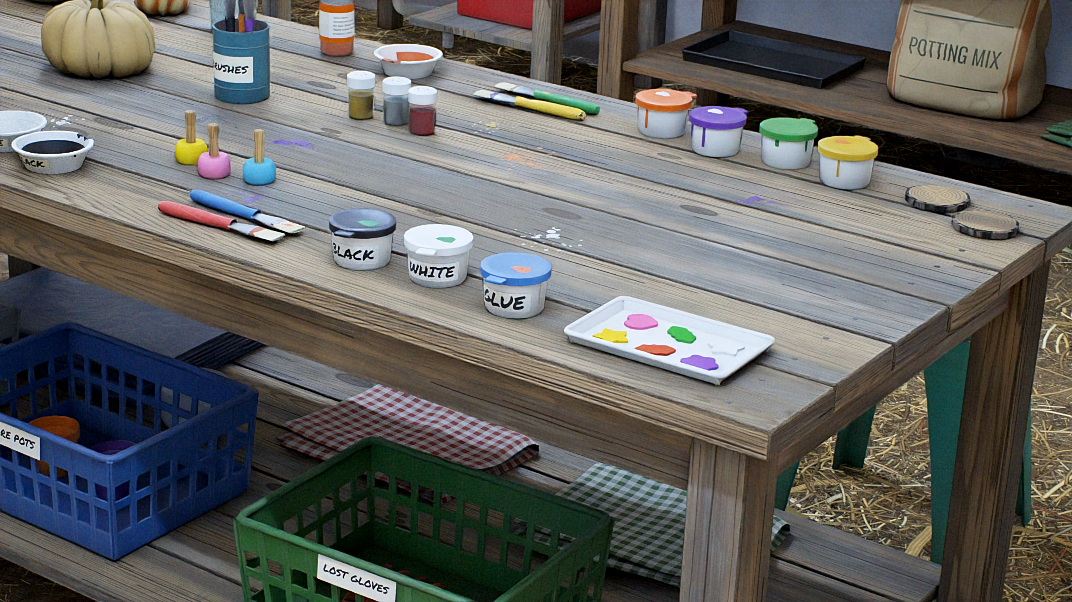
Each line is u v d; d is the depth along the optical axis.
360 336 2.396
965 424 2.781
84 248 2.635
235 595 2.795
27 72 3.072
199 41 3.268
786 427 2.067
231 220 2.486
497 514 3.035
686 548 2.176
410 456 2.847
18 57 3.143
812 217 2.623
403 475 2.862
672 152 2.844
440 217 2.568
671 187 2.708
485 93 3.028
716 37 5.318
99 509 2.989
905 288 2.410
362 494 2.883
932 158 5.313
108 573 2.836
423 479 2.844
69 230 2.572
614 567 2.877
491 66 5.937
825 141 2.744
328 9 3.186
